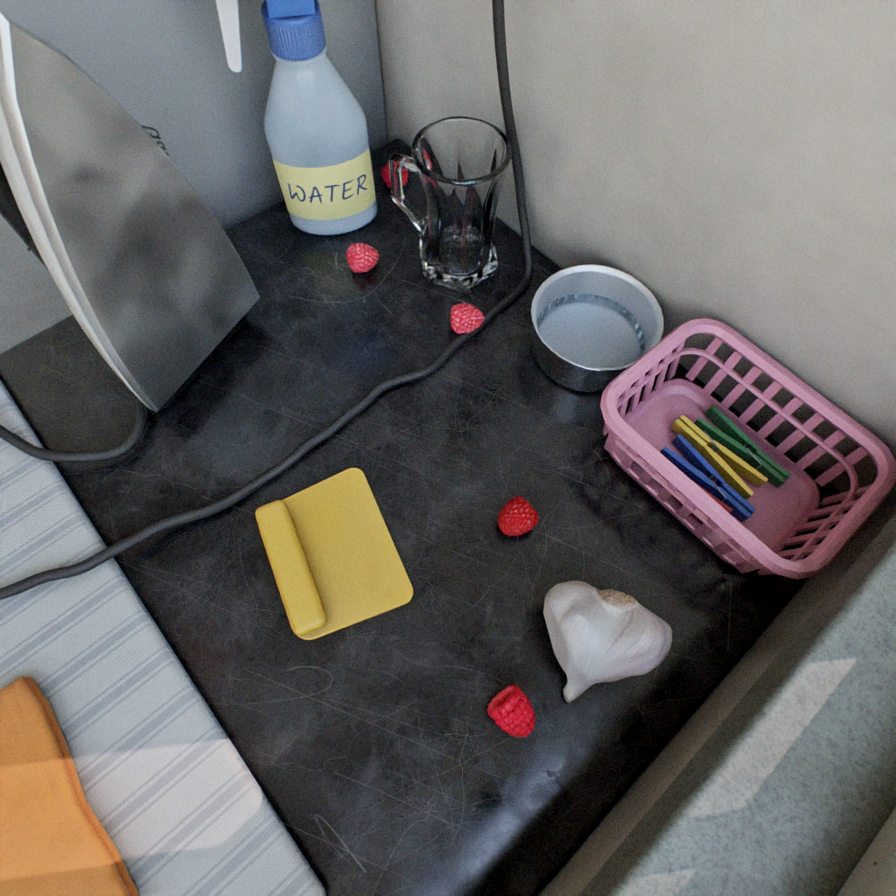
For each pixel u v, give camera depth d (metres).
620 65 0.322
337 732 0.315
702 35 0.279
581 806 0.301
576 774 0.308
